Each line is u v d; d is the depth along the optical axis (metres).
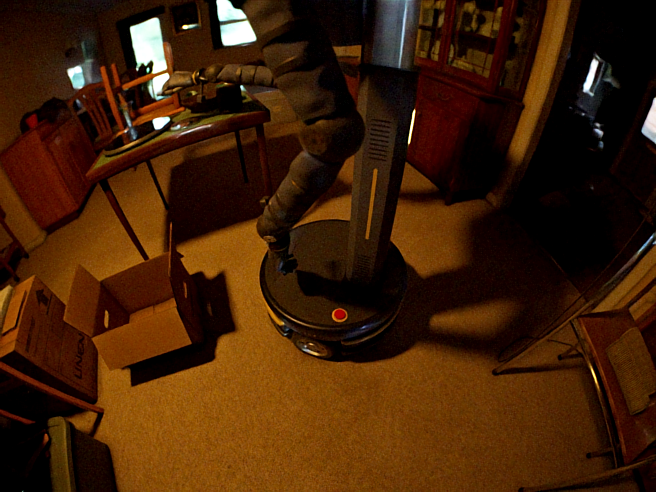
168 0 2.173
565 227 1.652
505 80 1.111
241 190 1.709
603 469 0.671
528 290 1.257
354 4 0.279
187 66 3.456
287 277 0.928
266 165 1.067
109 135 1.714
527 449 0.797
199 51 3.318
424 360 1.037
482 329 1.118
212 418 0.881
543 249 1.461
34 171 1.116
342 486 0.766
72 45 1.265
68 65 1.460
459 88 1.080
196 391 0.937
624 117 2.178
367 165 0.548
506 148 1.367
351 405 0.934
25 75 0.785
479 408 0.913
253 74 0.643
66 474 0.442
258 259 1.332
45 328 0.645
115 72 0.758
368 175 0.568
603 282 1.326
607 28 1.018
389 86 0.395
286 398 0.944
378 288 0.894
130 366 0.955
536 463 0.757
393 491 0.753
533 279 1.305
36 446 0.454
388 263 0.974
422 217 1.559
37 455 0.428
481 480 0.750
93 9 1.362
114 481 0.673
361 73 0.400
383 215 0.644
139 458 0.752
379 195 0.601
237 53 3.674
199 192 1.721
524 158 1.322
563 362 1.006
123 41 2.394
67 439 0.515
